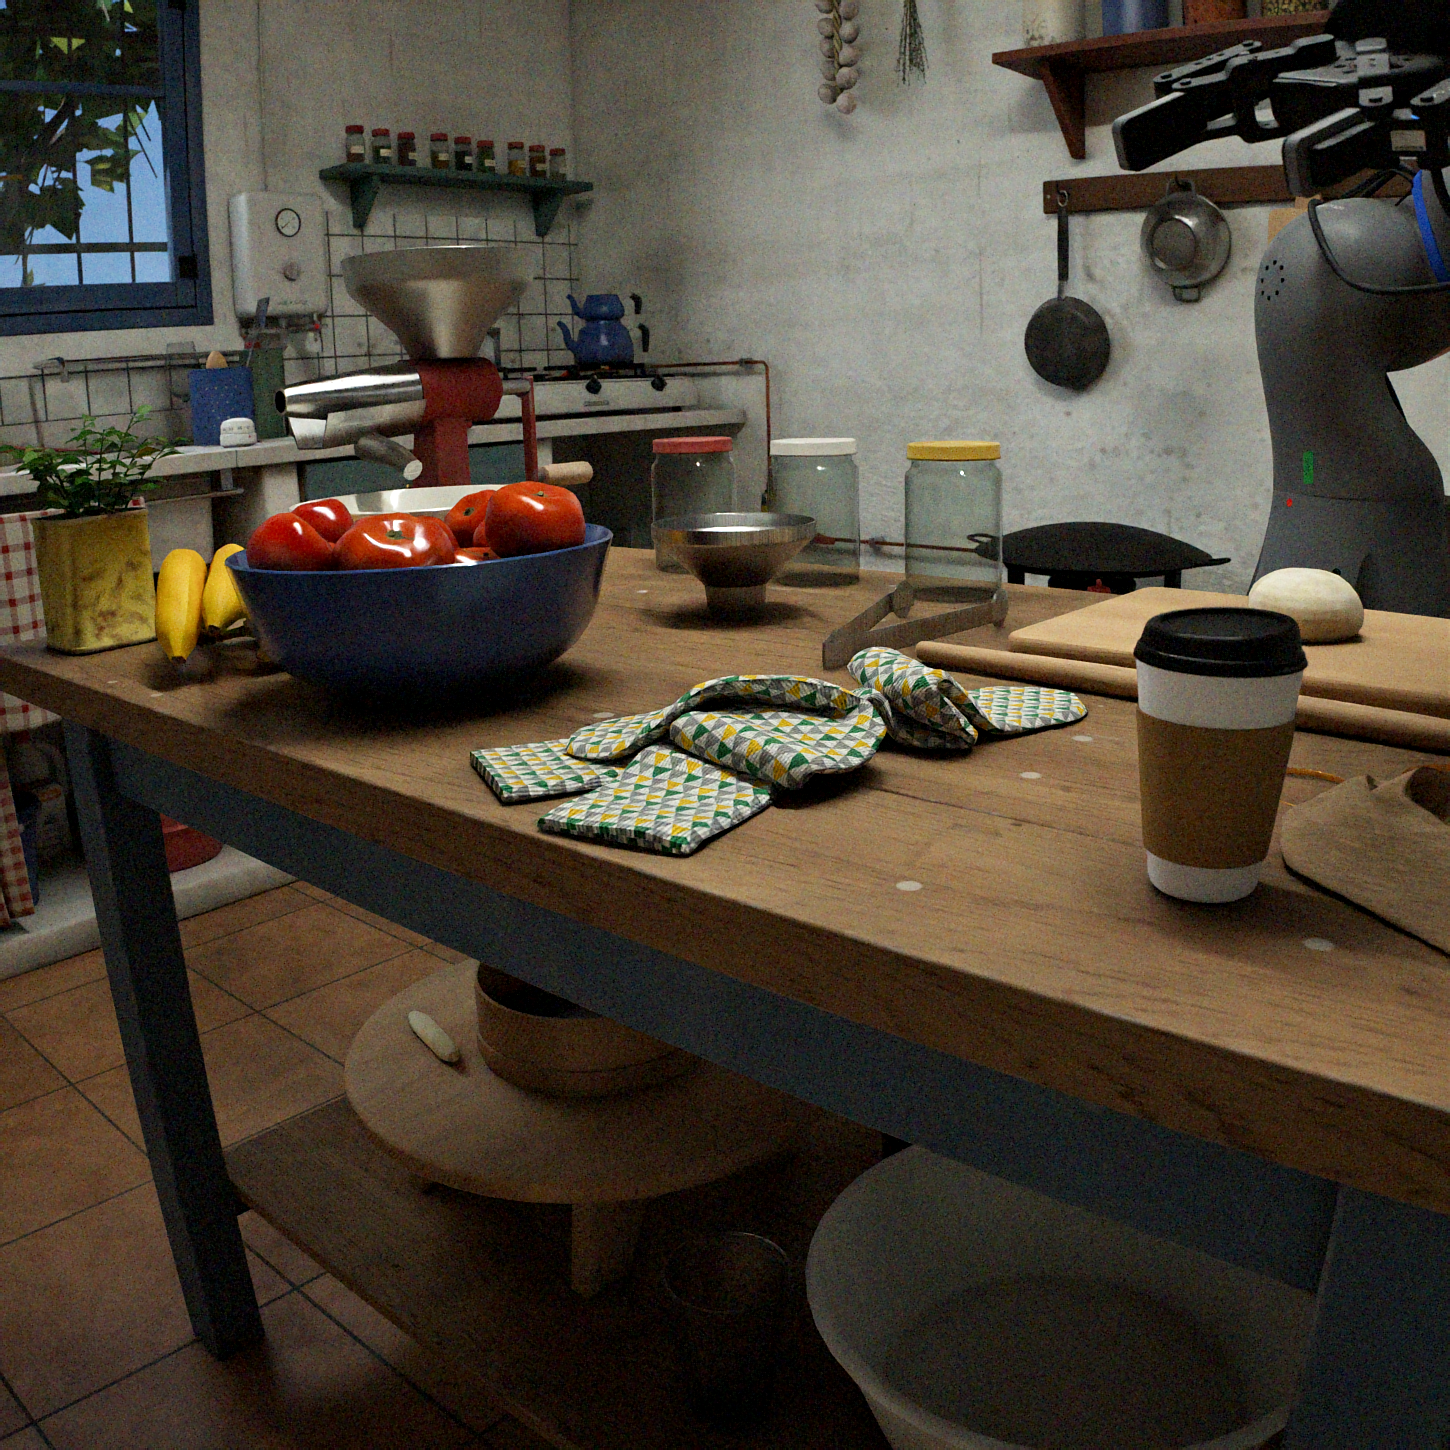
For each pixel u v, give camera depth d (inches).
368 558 29.30
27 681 40.53
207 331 110.75
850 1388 37.33
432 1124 42.01
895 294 116.16
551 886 23.13
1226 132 19.04
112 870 43.23
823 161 117.87
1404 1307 15.42
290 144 113.30
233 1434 44.96
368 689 30.86
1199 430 100.11
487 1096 43.75
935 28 106.77
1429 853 18.92
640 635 40.76
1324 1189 16.74
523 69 131.67
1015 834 22.38
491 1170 39.40
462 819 24.56
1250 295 94.63
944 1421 29.52
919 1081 21.35
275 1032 77.28
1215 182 93.44
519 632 30.69
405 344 52.47
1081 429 107.05
